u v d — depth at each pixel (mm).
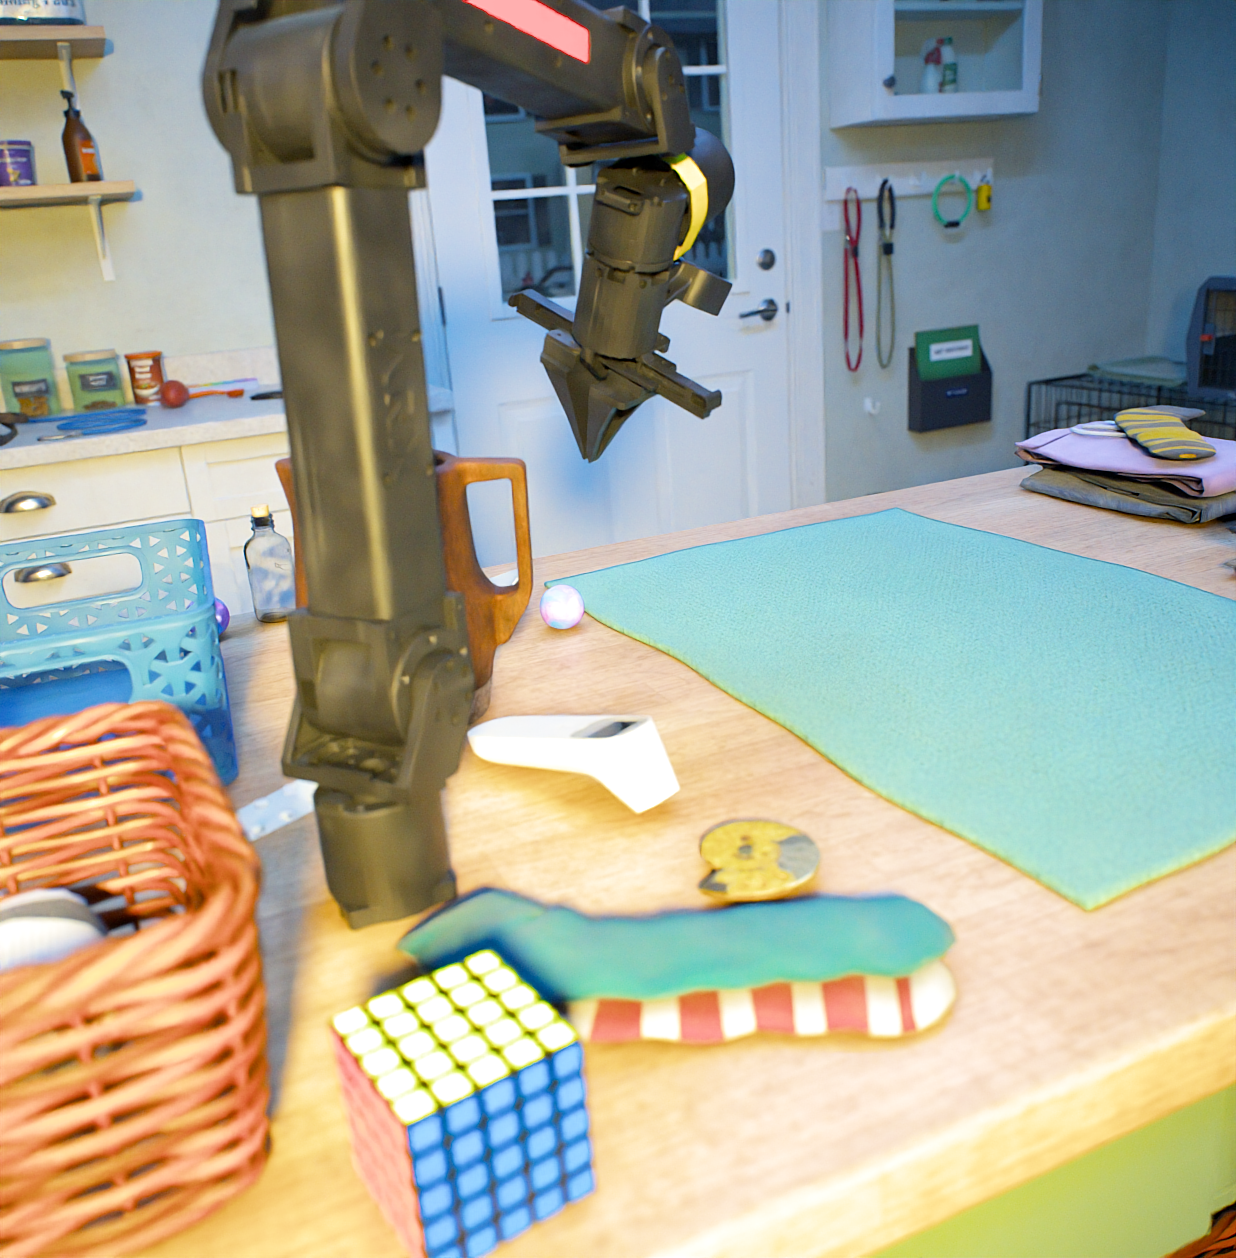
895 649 831
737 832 587
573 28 602
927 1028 454
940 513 1195
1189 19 3611
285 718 803
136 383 2608
